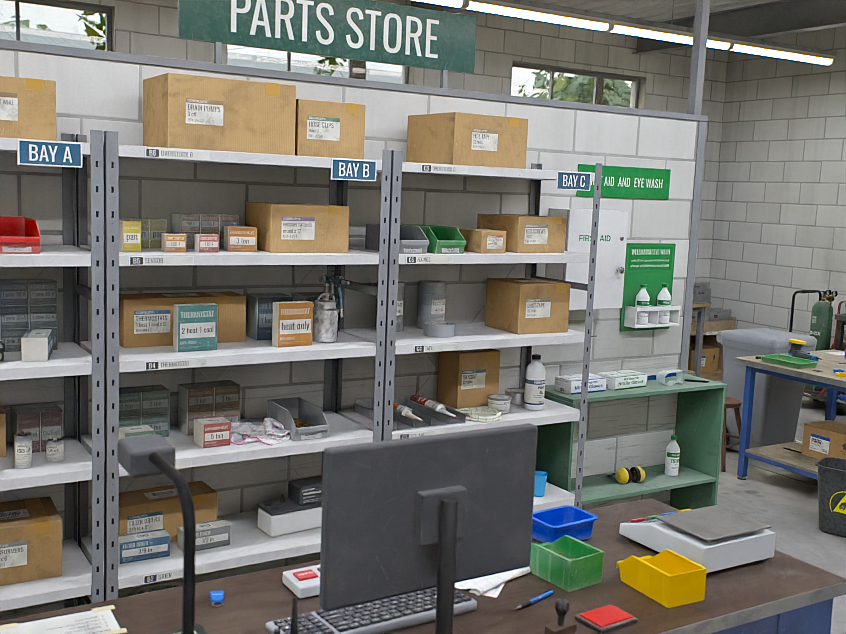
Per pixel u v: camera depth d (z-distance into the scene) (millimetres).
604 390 4437
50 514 3147
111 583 3107
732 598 2194
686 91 9479
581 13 6516
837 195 8713
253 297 3552
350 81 3789
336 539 1707
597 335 4664
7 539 3027
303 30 3709
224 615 2001
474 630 1977
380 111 3884
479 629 1983
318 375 3892
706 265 9957
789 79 9108
